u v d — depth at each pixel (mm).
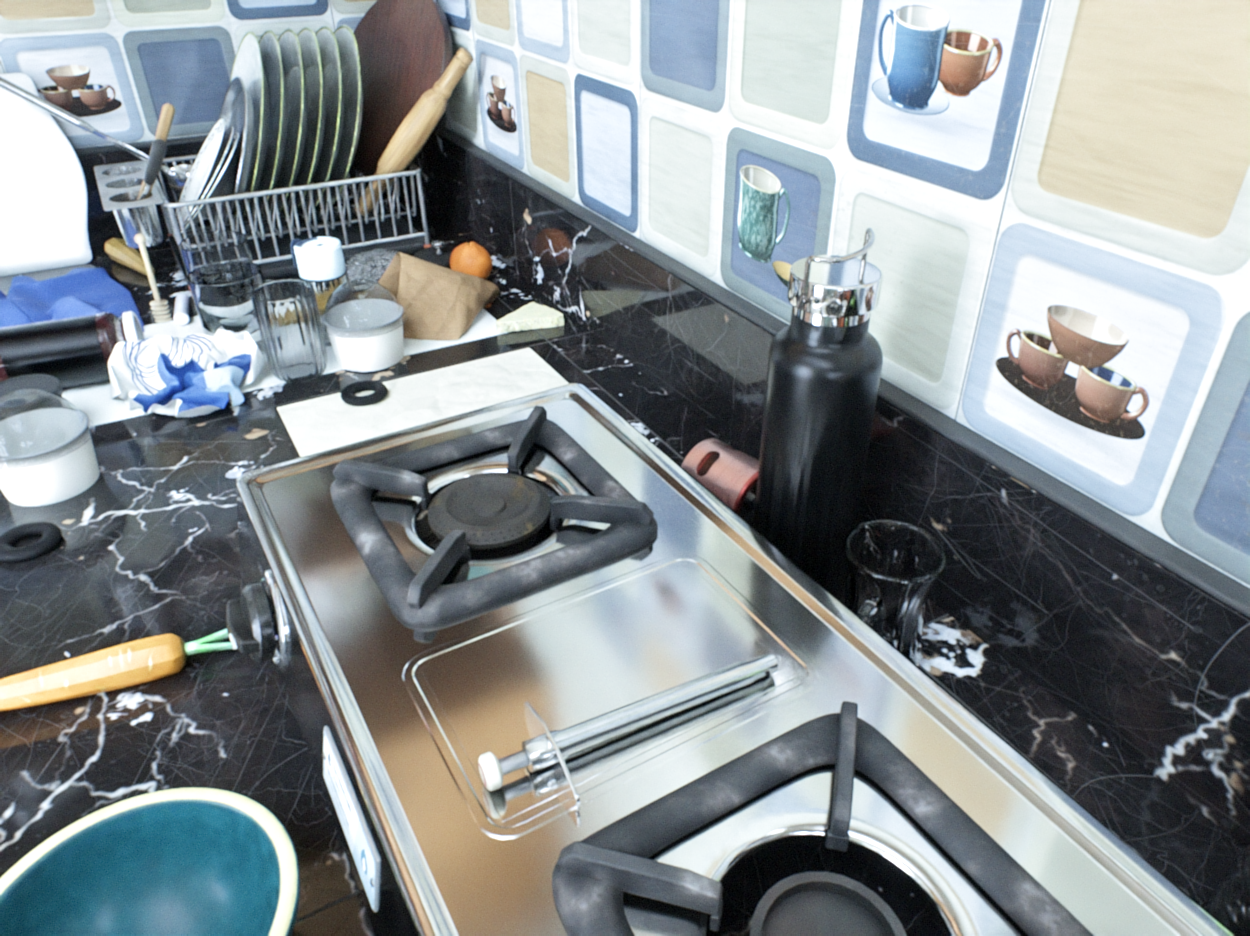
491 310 1179
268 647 563
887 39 604
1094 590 561
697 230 873
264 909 459
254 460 873
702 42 783
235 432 918
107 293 1222
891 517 712
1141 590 531
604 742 458
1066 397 558
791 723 468
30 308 1139
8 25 1217
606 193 1017
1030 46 514
